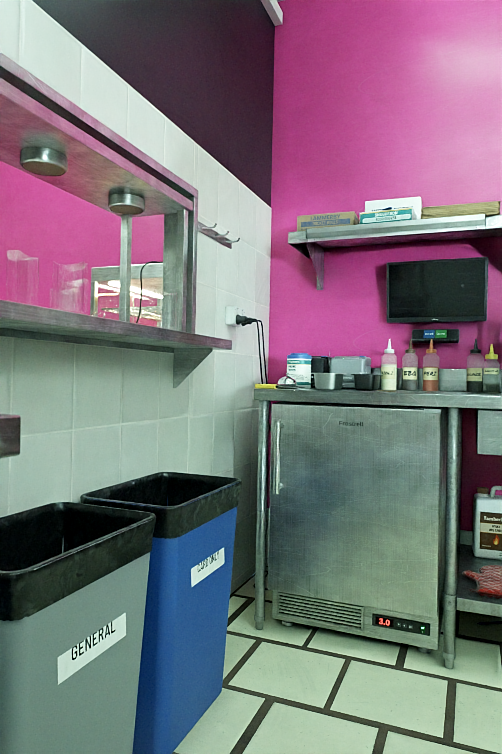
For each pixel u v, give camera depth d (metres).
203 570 1.459
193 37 1.995
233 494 1.613
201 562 1.450
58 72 1.350
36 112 1.273
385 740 1.440
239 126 2.395
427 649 1.906
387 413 1.876
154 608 1.322
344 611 1.978
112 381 1.575
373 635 1.944
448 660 1.801
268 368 2.774
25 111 1.254
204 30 2.074
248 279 2.511
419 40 2.523
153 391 1.778
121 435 1.620
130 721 1.177
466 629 2.095
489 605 1.752
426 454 1.827
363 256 2.604
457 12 2.463
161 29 1.793
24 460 1.269
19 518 1.211
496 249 2.389
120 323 1.321
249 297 2.526
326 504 1.951
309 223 2.441
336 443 1.940
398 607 1.853
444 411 1.980
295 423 1.998
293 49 2.750
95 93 1.483
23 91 1.288
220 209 2.222
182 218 1.962
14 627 0.861
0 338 1.199
